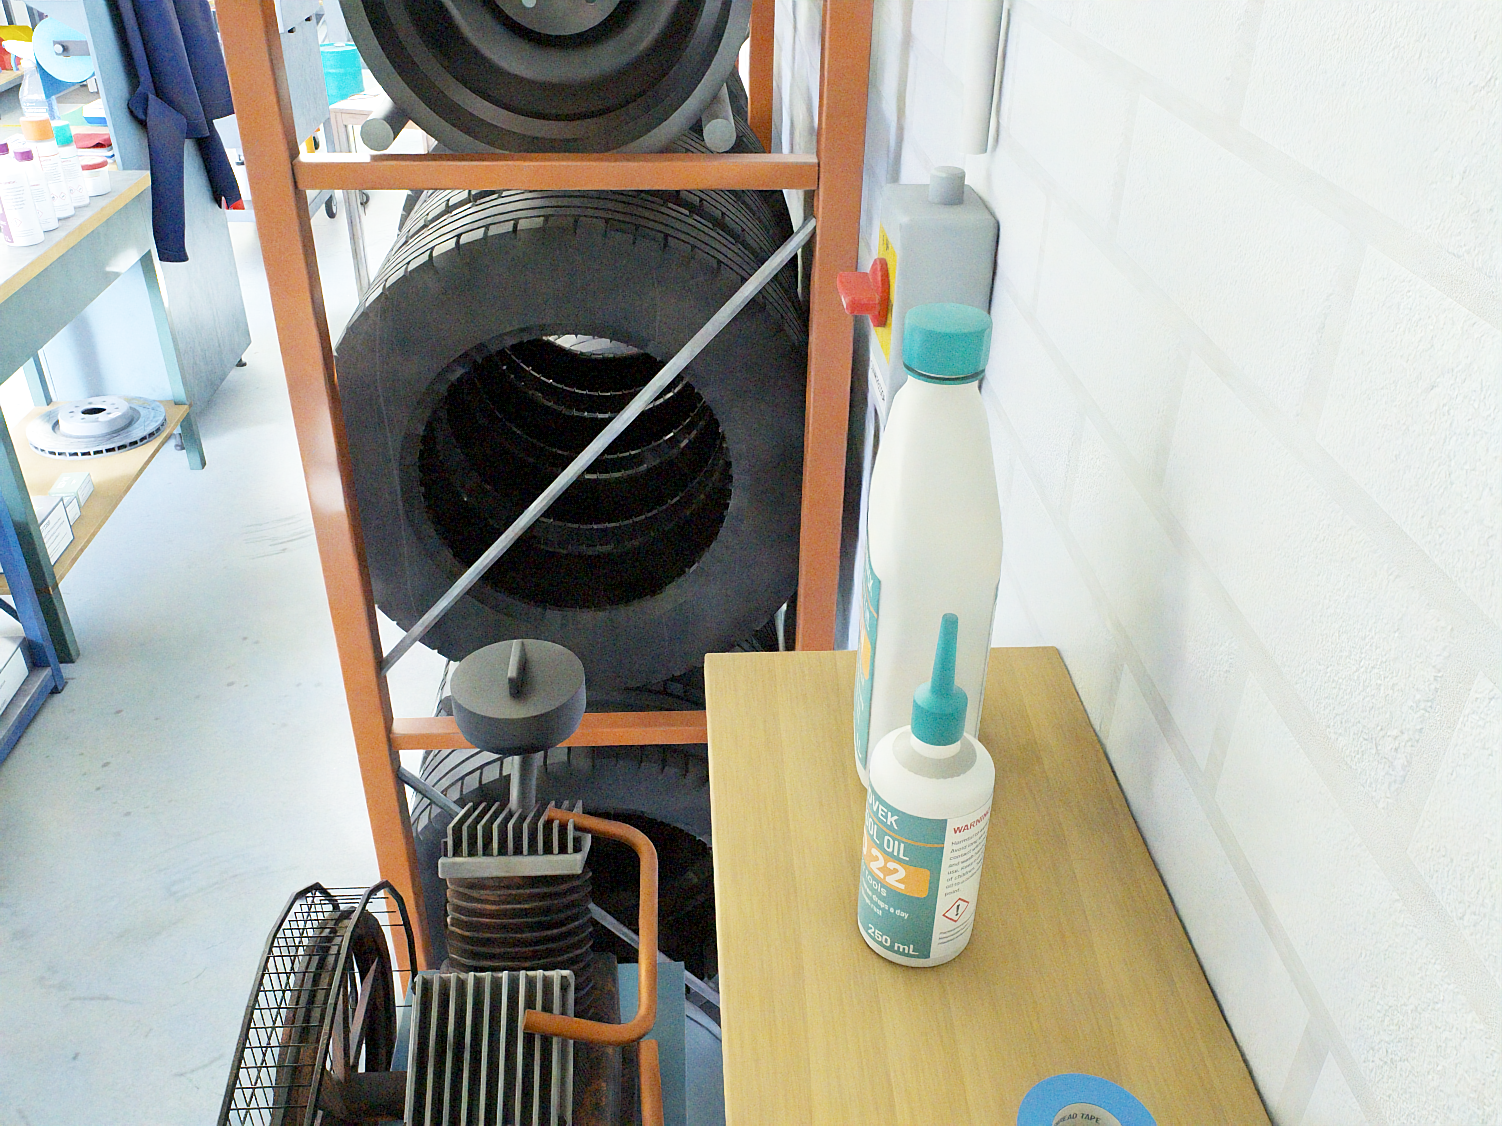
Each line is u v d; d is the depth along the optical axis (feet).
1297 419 1.571
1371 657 1.405
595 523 6.637
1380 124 1.370
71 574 11.275
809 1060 1.721
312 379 4.439
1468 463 1.230
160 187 12.115
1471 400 1.224
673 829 8.034
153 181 12.107
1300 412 1.565
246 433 13.724
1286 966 1.627
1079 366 2.399
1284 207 1.585
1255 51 1.659
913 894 1.775
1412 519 1.325
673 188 4.177
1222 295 1.771
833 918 1.936
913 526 1.914
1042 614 2.667
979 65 2.879
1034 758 2.260
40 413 12.396
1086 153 2.338
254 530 11.974
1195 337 1.875
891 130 4.379
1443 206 1.261
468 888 3.662
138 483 12.729
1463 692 1.250
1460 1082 1.260
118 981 7.499
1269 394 1.638
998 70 2.945
